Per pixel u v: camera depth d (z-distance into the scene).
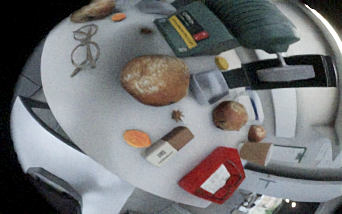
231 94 0.319
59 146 0.127
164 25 0.135
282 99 0.356
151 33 0.132
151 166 0.162
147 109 0.159
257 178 0.678
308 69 0.096
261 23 0.071
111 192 0.199
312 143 0.381
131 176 0.137
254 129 0.404
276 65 0.200
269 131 0.543
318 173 0.399
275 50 0.119
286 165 0.602
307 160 0.447
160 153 0.147
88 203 0.117
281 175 0.707
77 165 0.154
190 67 0.210
